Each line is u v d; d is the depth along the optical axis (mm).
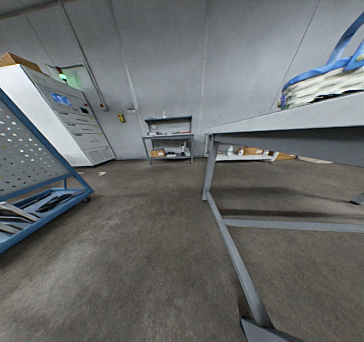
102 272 418
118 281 389
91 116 1880
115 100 1767
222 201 804
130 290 364
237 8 1110
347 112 70
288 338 158
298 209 681
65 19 1257
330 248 453
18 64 1060
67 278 406
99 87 1668
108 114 1924
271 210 686
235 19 1154
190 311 314
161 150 1944
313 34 1173
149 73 1507
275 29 1174
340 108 73
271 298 329
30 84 1164
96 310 326
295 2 1060
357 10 1058
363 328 272
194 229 582
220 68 1411
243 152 1788
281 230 547
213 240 517
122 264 441
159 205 802
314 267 395
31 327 303
